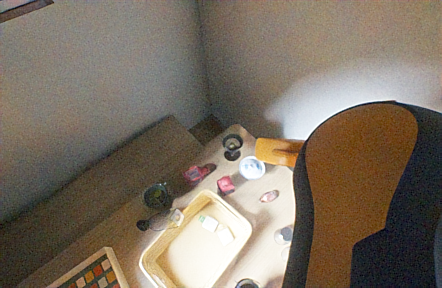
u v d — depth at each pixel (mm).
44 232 1080
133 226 809
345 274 89
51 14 728
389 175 101
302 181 136
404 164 101
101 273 730
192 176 901
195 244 771
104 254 758
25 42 731
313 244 107
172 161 1256
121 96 1132
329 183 118
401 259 80
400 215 89
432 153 98
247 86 1181
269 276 721
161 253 759
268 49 892
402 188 94
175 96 1411
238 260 746
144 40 1011
